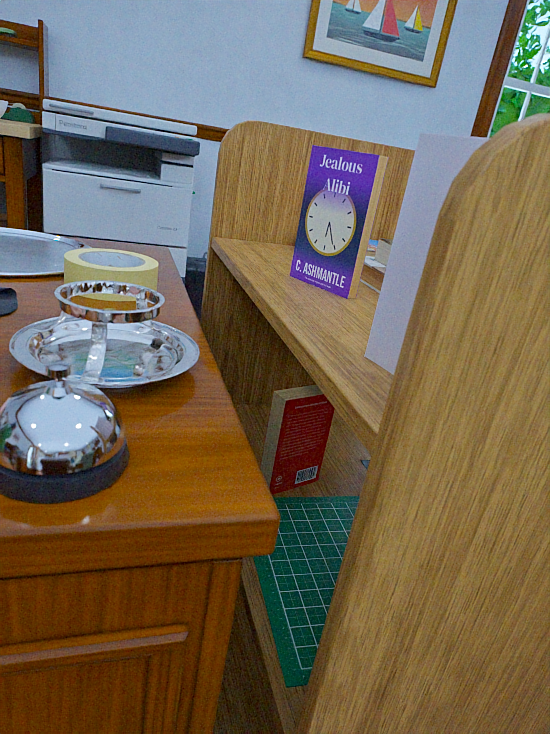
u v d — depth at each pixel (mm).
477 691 471
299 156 892
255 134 858
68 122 1852
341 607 369
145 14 2218
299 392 769
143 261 667
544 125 250
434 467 331
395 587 372
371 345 453
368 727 445
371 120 2669
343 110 2610
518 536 387
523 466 354
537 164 258
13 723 316
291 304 583
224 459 347
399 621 392
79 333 491
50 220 1935
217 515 294
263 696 856
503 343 302
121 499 294
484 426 327
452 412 314
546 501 378
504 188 259
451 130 2808
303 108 2554
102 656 295
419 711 457
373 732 451
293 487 830
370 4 2417
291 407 748
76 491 284
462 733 498
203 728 369
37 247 793
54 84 2236
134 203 1990
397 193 970
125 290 474
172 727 341
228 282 954
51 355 438
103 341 404
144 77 2316
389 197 969
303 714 430
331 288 663
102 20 2187
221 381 459
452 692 459
